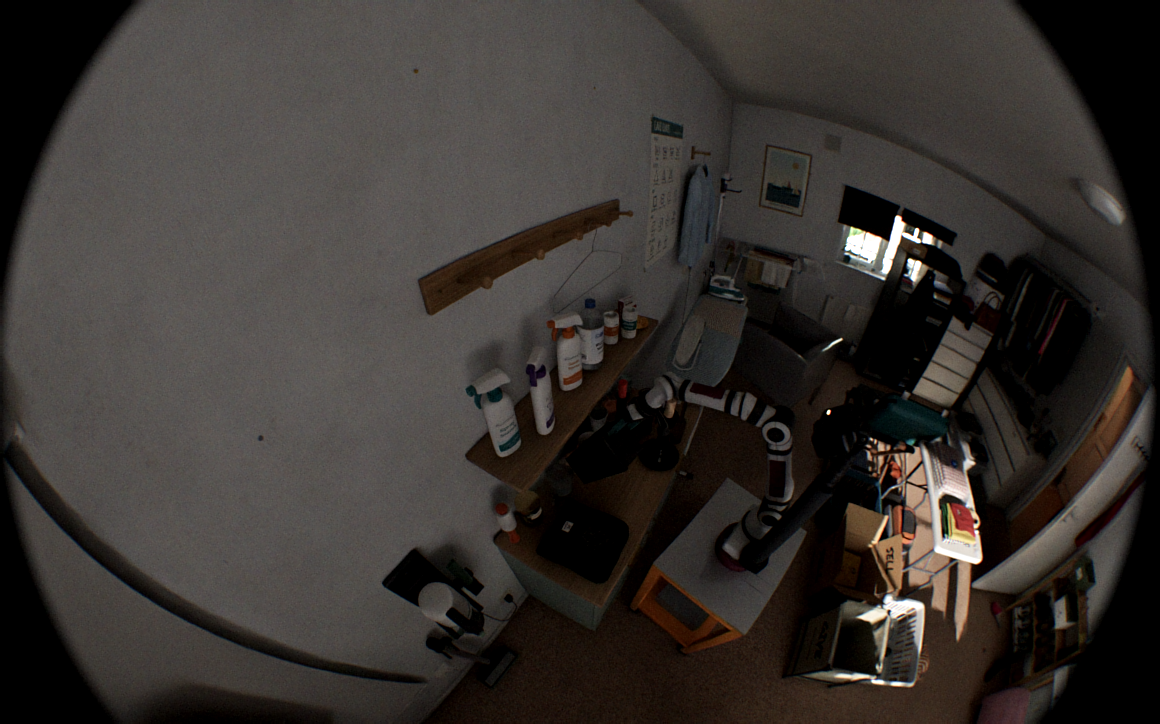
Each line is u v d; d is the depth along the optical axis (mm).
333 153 302
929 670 633
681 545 984
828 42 561
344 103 275
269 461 349
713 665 1162
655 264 1602
